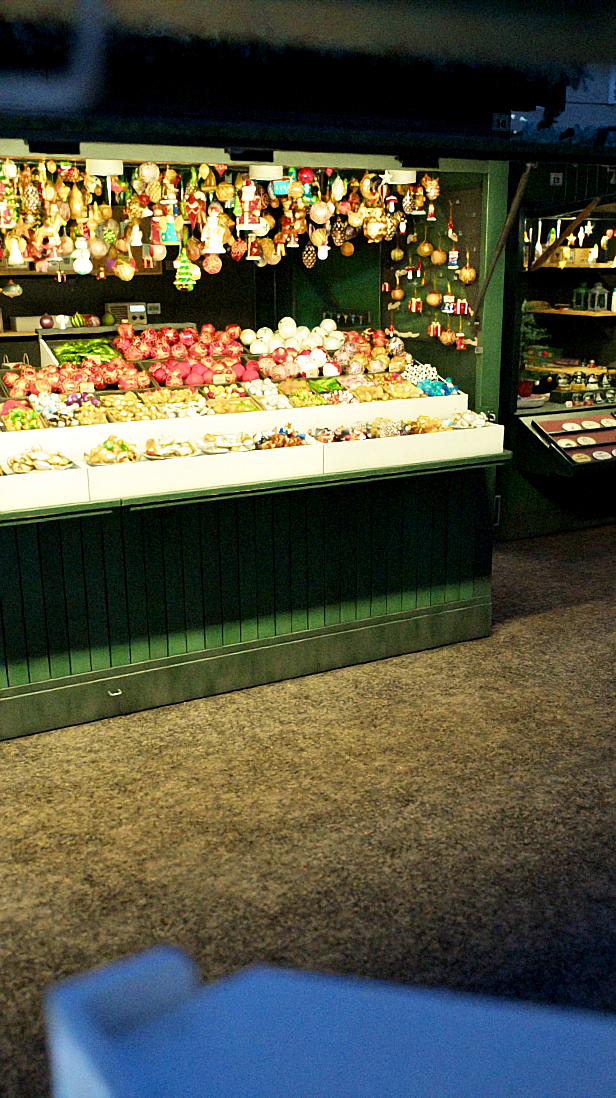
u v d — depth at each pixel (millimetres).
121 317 5828
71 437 3540
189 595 3896
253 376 4113
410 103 3829
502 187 4104
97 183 3810
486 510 4469
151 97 3383
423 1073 674
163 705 3943
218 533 3891
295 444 3720
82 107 3240
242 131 2365
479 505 4444
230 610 3994
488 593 4590
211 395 3925
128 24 3103
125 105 3346
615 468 6471
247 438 3662
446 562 4441
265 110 3573
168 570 3829
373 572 4271
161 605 3850
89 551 3665
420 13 537
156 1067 681
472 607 4552
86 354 4030
